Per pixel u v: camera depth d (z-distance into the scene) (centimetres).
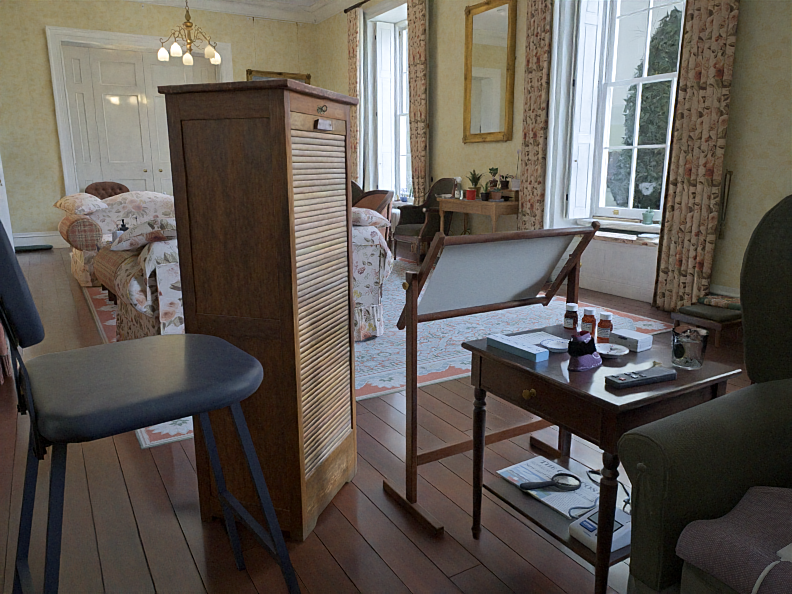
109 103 882.0
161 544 180.1
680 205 439.5
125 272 308.6
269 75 947.5
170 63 912.3
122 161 904.6
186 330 178.3
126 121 897.6
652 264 486.0
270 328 168.8
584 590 159.6
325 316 187.7
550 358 155.4
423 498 204.2
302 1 919.3
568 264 211.7
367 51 844.5
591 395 130.7
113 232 519.0
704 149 419.4
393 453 236.3
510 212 596.9
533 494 170.6
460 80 673.2
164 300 307.7
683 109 428.2
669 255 451.4
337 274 194.6
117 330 377.3
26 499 125.8
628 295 508.8
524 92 566.7
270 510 125.8
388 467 225.3
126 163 907.1
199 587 161.6
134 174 915.5
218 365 119.4
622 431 129.9
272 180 159.6
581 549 147.2
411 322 181.0
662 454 110.2
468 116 663.7
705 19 407.9
